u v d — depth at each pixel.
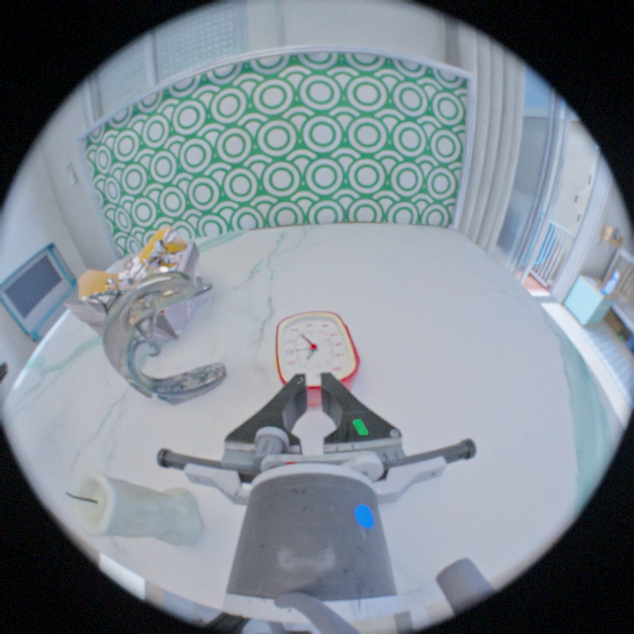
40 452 0.118
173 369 0.264
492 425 0.175
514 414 0.177
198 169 0.517
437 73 0.305
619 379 0.588
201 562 0.094
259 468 0.080
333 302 0.355
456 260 0.459
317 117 0.439
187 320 0.340
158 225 0.626
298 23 0.351
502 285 0.376
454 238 0.573
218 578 0.085
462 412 0.196
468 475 0.143
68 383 0.228
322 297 0.367
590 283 0.987
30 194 0.448
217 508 0.139
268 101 0.406
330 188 0.592
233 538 0.118
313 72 0.343
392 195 0.599
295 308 0.349
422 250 0.498
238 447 0.094
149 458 0.167
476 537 0.093
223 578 0.086
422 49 0.397
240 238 0.620
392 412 0.210
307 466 0.067
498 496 0.116
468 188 0.746
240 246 0.569
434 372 0.241
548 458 0.121
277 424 0.111
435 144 0.473
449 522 0.114
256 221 0.662
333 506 0.051
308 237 0.578
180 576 0.077
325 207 0.627
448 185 0.563
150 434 0.190
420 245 0.522
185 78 0.292
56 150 0.459
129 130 0.373
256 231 0.656
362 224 0.650
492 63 0.286
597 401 0.135
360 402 0.128
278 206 0.640
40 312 0.670
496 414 0.184
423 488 0.145
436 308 0.330
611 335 0.931
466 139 0.424
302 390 0.150
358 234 0.582
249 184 0.576
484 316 0.307
